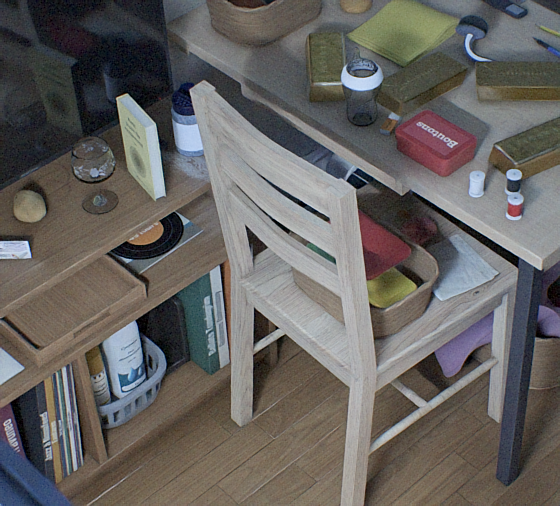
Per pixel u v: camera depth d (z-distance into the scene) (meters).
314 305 2.704
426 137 2.549
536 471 2.943
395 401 3.102
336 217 2.245
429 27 2.857
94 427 2.832
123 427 2.989
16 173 2.607
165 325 3.091
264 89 2.763
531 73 2.690
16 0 2.397
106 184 2.685
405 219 2.870
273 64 2.820
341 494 2.820
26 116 2.552
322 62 2.745
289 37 2.888
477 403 3.088
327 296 2.644
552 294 3.299
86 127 2.678
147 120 2.536
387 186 2.957
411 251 2.696
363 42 2.850
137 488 2.953
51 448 2.808
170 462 3.001
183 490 2.944
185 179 2.686
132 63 2.678
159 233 2.891
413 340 2.625
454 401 3.095
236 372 2.966
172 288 2.777
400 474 2.952
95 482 2.970
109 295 2.758
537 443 2.998
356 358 2.527
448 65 2.721
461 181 2.527
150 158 2.572
